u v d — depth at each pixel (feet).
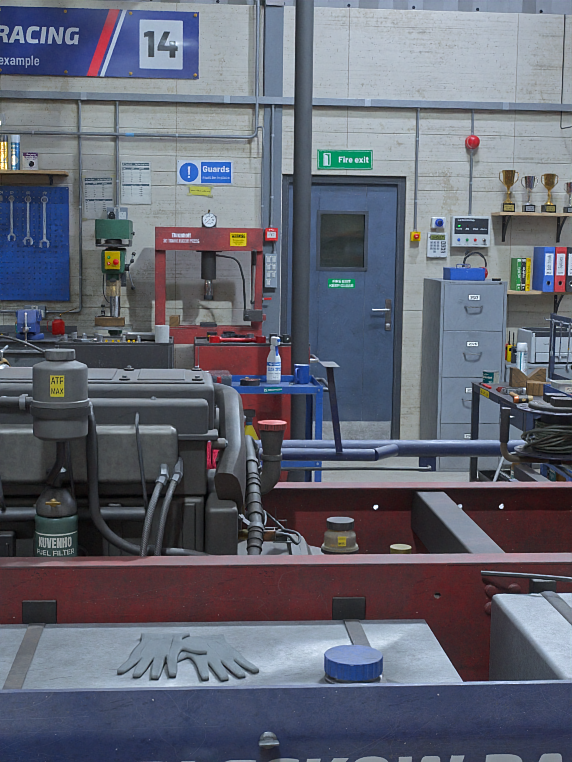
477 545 8.978
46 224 27.854
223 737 5.721
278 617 8.275
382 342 29.095
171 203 28.114
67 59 27.510
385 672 7.211
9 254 27.860
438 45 28.224
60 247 27.938
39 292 28.013
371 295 28.946
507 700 5.863
